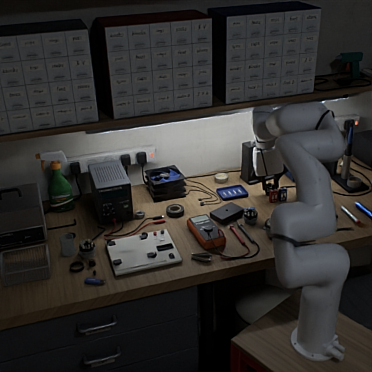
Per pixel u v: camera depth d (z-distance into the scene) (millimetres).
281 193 1781
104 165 1760
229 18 1563
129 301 1432
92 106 1556
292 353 1325
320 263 1173
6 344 1368
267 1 1764
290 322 1424
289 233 1171
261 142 1694
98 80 1707
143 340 1518
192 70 1607
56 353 1436
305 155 1209
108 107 1665
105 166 1752
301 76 1736
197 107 1668
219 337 2394
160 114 1630
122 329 1472
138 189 1901
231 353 1397
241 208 1715
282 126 1347
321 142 1260
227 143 1979
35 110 1508
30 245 1597
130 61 1529
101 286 1412
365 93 2073
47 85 1485
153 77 1574
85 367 1495
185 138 1911
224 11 1632
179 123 1875
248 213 1649
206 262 1494
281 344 1353
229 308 2402
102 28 1491
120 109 1589
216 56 1698
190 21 1530
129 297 1408
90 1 1585
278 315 1450
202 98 1659
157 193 1810
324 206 1193
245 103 1706
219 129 1939
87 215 1746
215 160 1997
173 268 1475
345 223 1660
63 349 1438
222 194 1847
